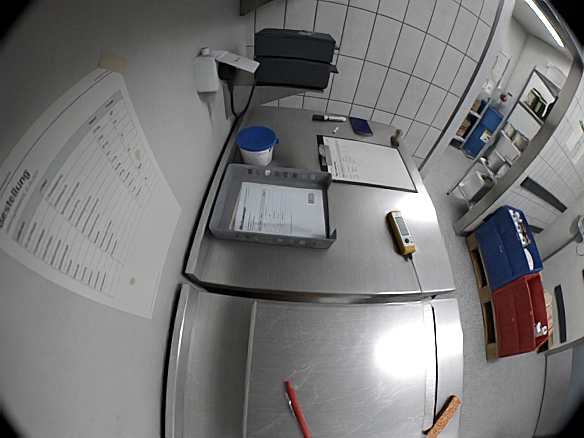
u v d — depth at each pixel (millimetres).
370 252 476
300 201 528
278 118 744
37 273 80
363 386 243
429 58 523
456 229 1617
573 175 571
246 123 696
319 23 499
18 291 55
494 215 1240
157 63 196
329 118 757
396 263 466
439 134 820
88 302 142
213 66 299
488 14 224
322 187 564
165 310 319
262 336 279
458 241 1591
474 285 1357
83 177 133
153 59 184
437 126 786
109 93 136
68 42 53
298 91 489
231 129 648
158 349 278
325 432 202
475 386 874
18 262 60
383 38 508
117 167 183
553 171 686
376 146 700
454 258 1490
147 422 184
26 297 63
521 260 905
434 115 741
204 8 239
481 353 1025
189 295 349
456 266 1449
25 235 69
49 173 89
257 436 194
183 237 395
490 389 821
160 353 283
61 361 83
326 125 745
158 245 297
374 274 448
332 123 759
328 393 238
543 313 697
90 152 136
